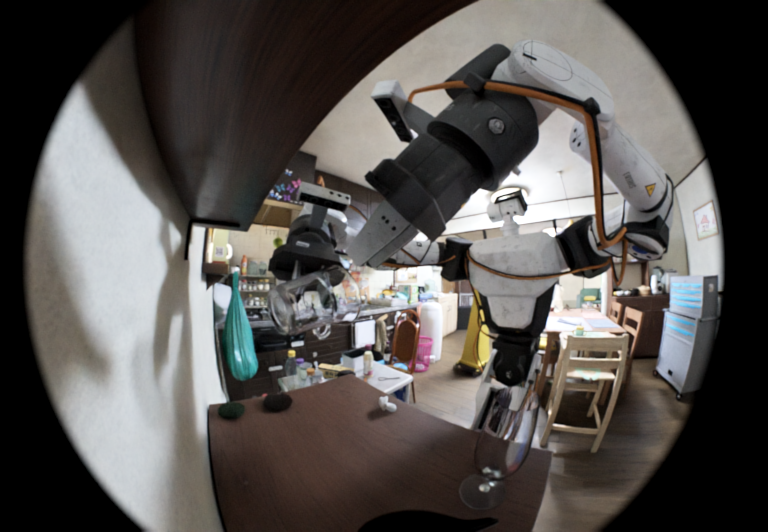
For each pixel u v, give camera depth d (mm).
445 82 125
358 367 1057
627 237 118
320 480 182
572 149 127
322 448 258
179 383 163
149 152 77
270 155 144
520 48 69
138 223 88
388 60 737
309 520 106
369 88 960
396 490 168
